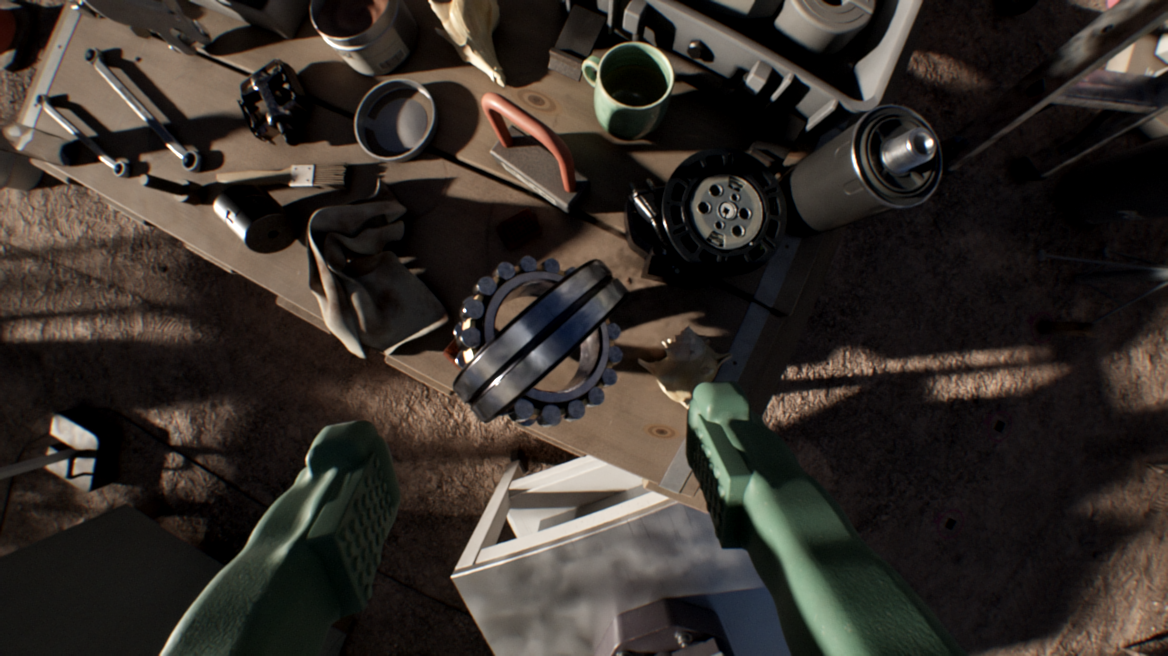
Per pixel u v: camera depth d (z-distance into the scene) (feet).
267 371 2.835
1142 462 2.919
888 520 2.915
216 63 0.999
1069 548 2.946
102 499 2.877
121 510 2.563
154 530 2.584
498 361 0.538
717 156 0.865
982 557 2.939
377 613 2.923
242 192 0.857
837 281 2.835
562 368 1.035
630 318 1.031
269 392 2.842
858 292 2.839
